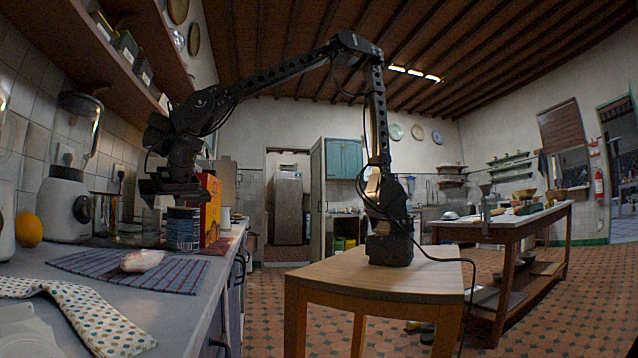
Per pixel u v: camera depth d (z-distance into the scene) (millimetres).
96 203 505
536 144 2559
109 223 521
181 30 1584
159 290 251
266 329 1516
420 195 4178
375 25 2282
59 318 109
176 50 977
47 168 466
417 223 3434
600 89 1051
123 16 669
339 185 3986
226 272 425
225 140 3877
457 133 4676
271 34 2549
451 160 4482
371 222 516
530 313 838
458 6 1709
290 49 2715
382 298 293
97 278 231
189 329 172
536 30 1438
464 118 4510
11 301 82
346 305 327
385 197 453
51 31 320
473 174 4202
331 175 3691
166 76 1189
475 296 1236
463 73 2898
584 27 852
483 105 3715
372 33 2424
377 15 2121
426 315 245
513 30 1705
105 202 521
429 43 2408
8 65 259
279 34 2549
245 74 3448
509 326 844
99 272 251
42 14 258
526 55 2016
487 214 1065
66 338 89
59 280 181
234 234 932
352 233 3478
